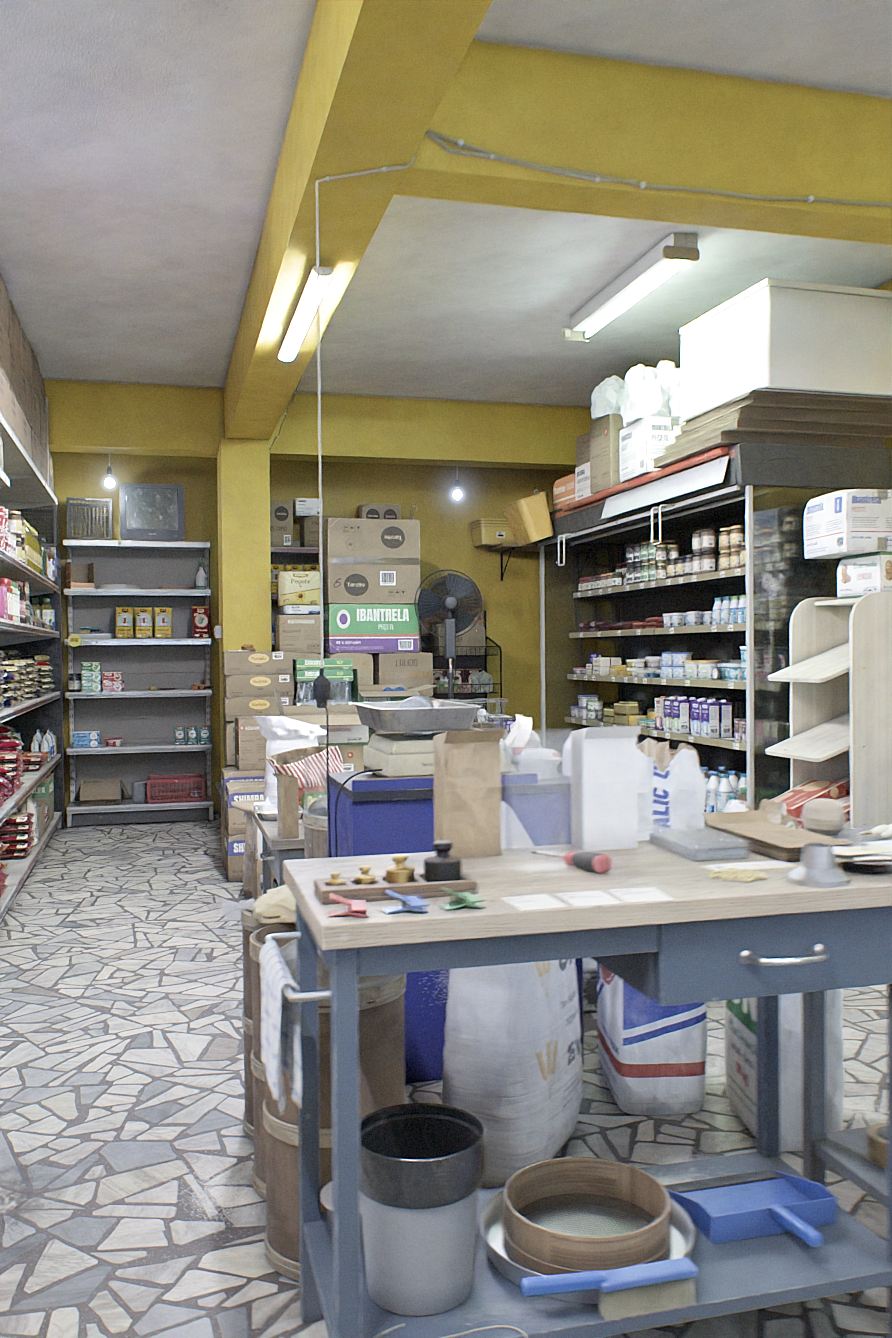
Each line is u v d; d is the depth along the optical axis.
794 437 5.230
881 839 2.156
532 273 5.236
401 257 5.009
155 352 6.544
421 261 5.063
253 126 3.755
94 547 7.905
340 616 7.136
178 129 3.772
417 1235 1.665
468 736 1.985
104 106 3.610
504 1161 2.420
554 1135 2.511
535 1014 2.456
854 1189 2.427
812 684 5.163
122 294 5.489
